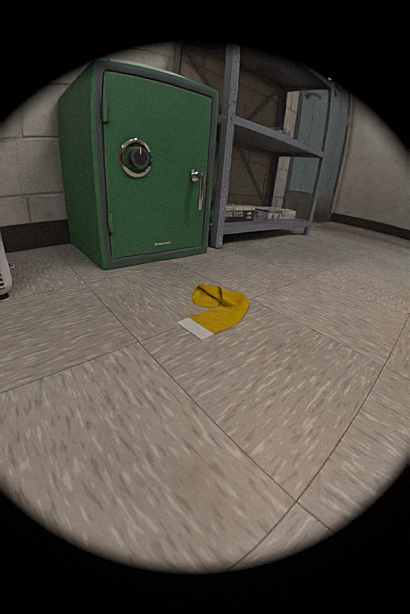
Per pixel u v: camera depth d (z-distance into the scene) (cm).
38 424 24.4
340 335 44.7
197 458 22.8
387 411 28.2
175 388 31.0
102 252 65.6
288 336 43.5
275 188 165.1
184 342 40.0
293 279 71.4
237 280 67.7
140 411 27.5
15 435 22.7
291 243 120.2
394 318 52.5
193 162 71.9
